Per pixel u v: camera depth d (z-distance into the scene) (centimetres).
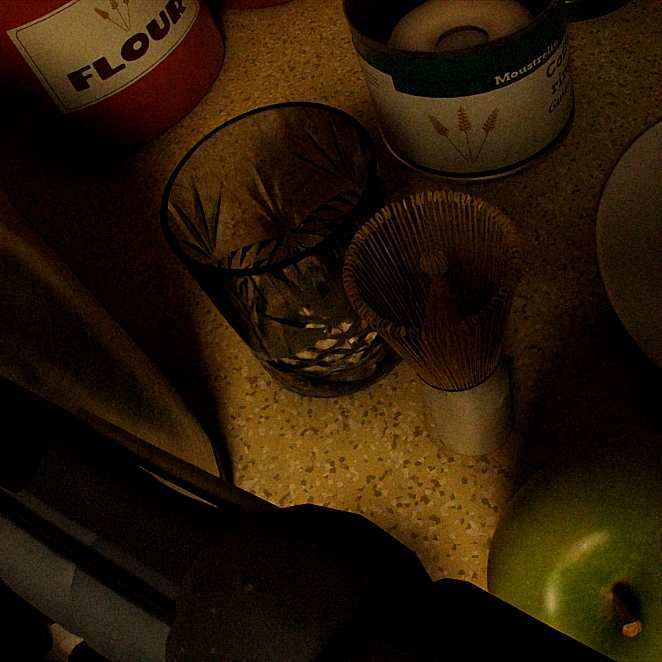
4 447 5.7
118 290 41.4
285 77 46.9
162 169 45.5
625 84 39.5
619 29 41.8
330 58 46.8
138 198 44.8
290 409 34.8
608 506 19.5
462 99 34.0
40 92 42.7
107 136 45.8
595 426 30.5
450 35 39.2
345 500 31.9
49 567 5.2
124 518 5.4
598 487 19.9
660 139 34.7
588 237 35.2
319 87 45.6
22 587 5.4
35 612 10.2
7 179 49.7
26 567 5.3
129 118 45.2
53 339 22.2
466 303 25.5
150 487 5.7
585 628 19.6
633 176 34.1
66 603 5.2
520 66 33.0
